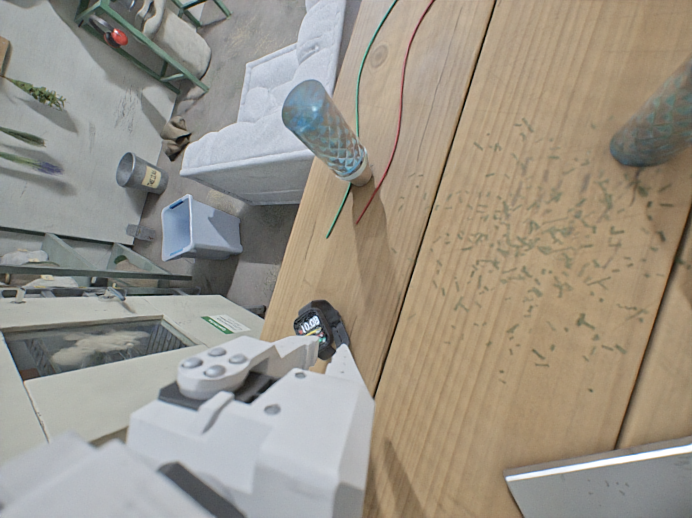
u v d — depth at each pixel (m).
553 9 0.170
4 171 1.514
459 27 0.198
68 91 1.646
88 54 1.678
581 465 0.128
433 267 0.183
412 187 0.198
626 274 0.136
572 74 0.160
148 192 2.173
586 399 0.137
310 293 0.230
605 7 0.156
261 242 1.455
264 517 0.051
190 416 0.066
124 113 1.912
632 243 0.137
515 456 0.147
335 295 0.217
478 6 0.193
